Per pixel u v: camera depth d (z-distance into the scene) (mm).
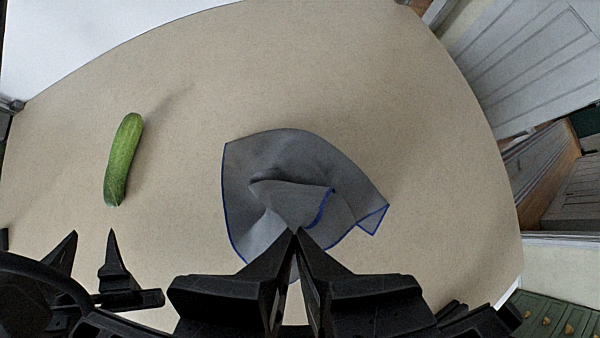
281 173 232
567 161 1807
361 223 279
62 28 182
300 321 237
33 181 206
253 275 64
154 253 232
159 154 267
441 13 1116
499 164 351
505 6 619
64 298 62
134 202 244
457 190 314
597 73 342
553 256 709
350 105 323
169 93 292
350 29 375
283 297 80
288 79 321
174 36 324
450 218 300
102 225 224
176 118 283
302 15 370
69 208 216
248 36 338
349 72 340
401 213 291
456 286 271
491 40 838
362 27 383
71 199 220
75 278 188
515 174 1401
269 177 247
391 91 343
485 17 781
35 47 169
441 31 1308
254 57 325
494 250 298
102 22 231
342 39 362
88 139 251
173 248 239
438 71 385
